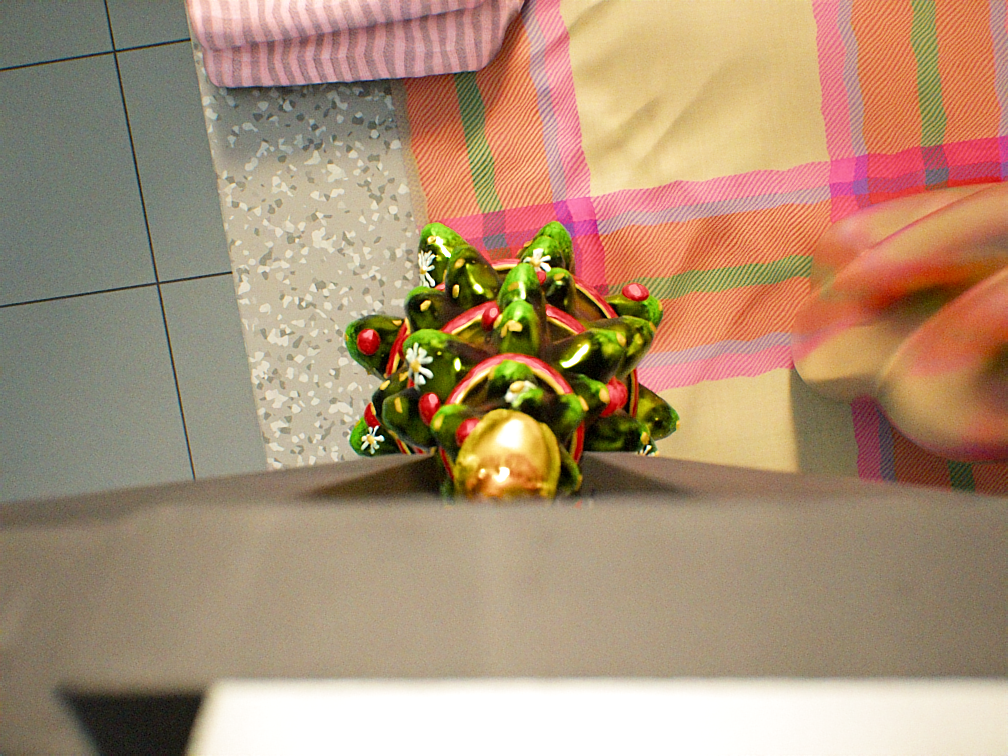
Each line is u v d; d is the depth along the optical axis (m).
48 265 1.171
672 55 0.242
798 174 0.244
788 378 0.251
